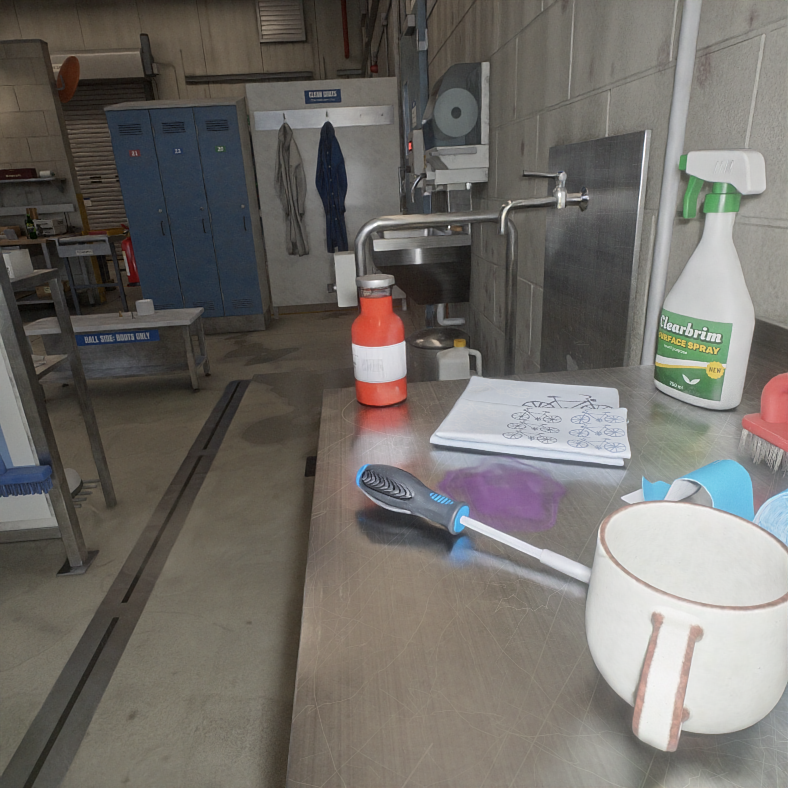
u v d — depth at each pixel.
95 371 3.482
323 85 4.637
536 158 1.607
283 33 9.865
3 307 1.557
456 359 2.196
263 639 1.524
